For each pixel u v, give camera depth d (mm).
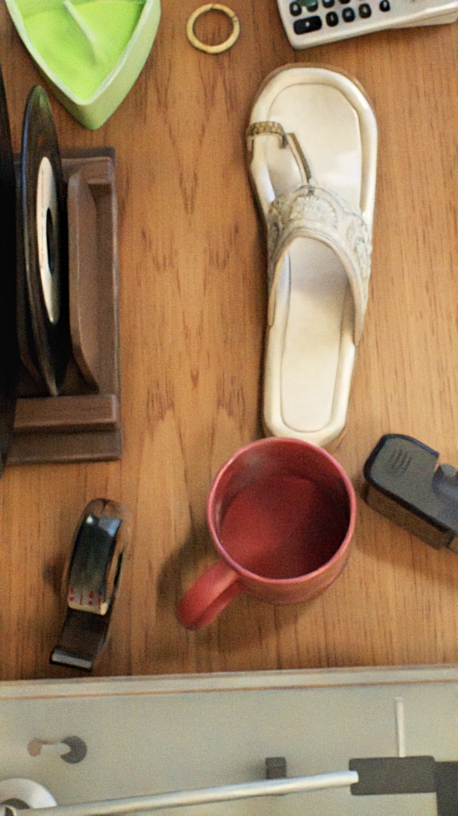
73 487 1023
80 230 962
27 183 880
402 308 1041
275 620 999
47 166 958
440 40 1083
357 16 1072
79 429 1011
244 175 1067
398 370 1032
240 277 1051
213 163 1069
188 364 1039
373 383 1031
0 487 1025
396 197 1059
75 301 943
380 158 1065
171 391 1035
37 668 998
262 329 1042
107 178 1034
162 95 1082
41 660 999
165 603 1004
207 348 1040
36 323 889
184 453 1025
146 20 1047
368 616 997
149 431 1030
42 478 1025
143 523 1016
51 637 1002
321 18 1076
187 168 1069
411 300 1042
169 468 1023
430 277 1045
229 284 1050
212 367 1037
